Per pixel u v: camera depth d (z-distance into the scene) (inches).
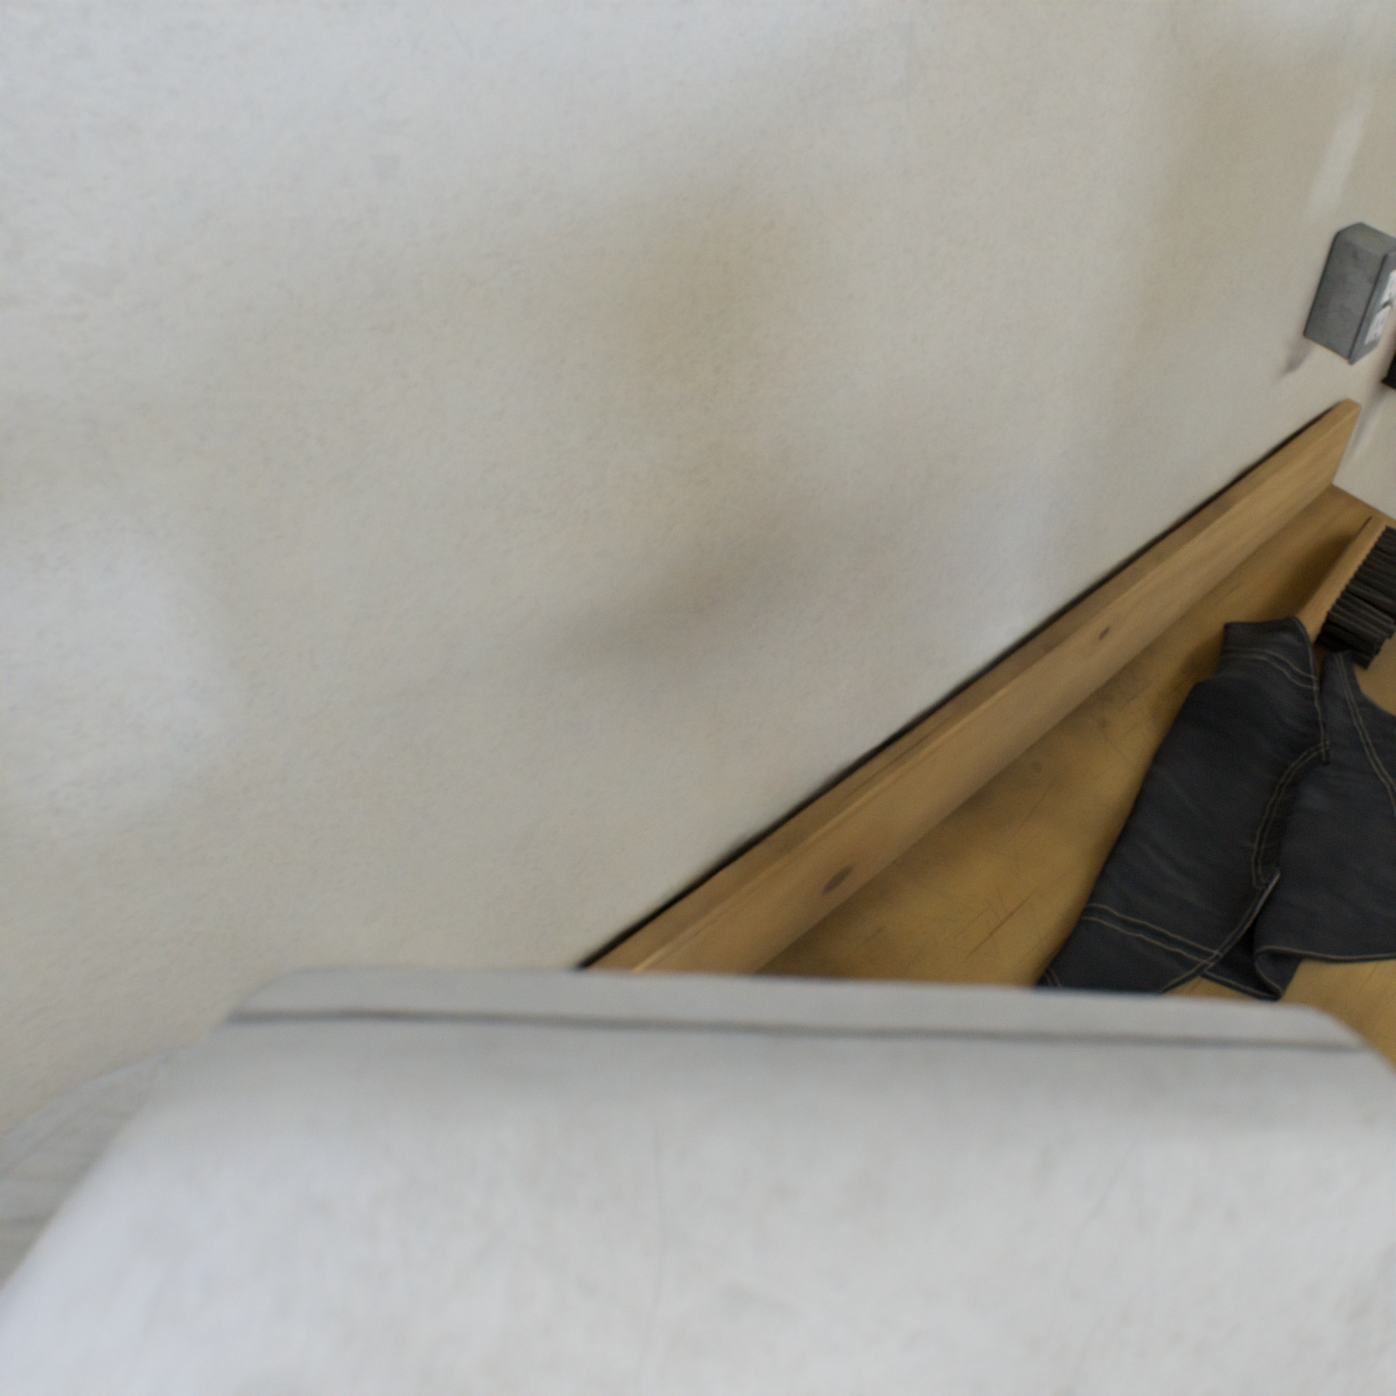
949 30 16.33
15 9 7.02
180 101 8.02
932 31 16.05
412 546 12.94
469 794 15.89
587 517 15.46
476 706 15.23
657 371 15.22
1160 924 28.36
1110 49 20.02
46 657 9.22
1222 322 31.27
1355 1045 2.25
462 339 12.16
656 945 21.04
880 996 2.14
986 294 21.07
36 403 8.20
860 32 14.89
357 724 13.33
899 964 26.18
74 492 8.78
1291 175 29.98
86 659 9.56
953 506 24.20
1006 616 29.42
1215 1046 2.12
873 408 20.01
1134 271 25.44
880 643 24.61
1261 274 31.84
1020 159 19.66
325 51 8.89
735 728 21.48
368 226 10.32
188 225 8.59
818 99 14.98
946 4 15.95
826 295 17.39
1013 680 29.10
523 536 14.56
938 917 27.49
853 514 21.21
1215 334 31.29
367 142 9.80
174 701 10.65
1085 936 27.30
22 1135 4.38
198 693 10.89
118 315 8.43
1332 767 33.64
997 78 17.90
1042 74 18.81
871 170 16.69
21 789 9.61
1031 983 26.48
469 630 14.46
